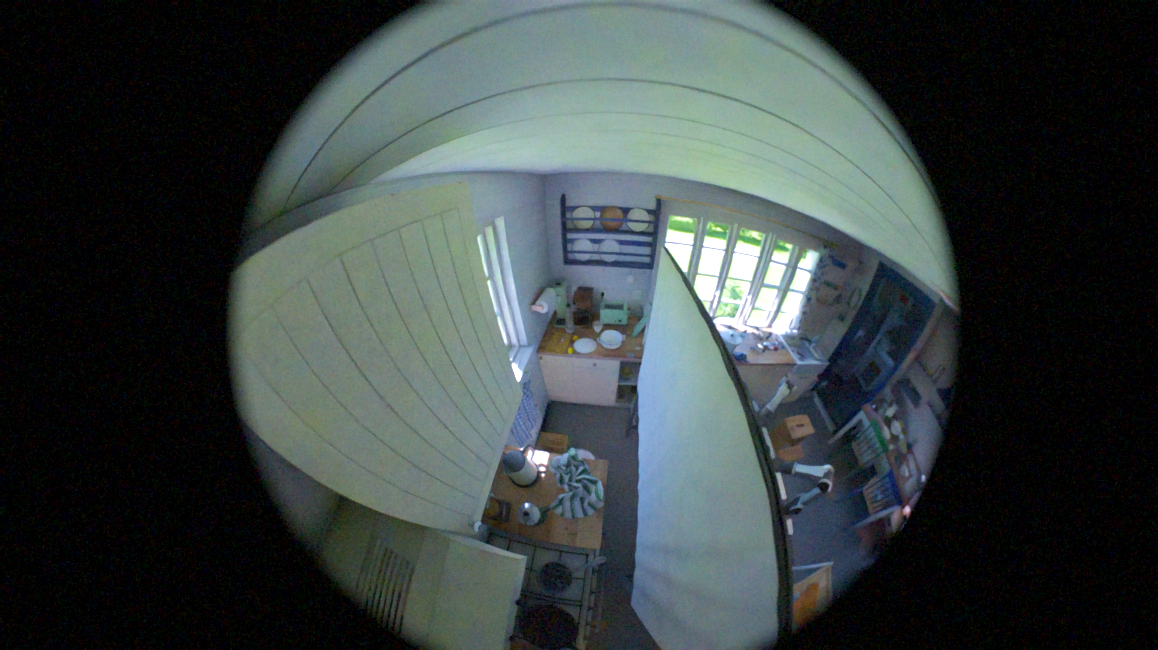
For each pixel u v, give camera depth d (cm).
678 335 63.0
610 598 77.3
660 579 31.6
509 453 88.6
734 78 7.8
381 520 19.3
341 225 11.7
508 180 100.3
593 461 106.6
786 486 126.8
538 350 180.5
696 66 7.9
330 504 14.0
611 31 5.3
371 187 29.3
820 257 143.2
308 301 9.2
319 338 10.8
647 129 28.9
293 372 7.2
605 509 141.2
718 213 148.7
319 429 9.2
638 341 190.4
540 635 26.9
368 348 17.8
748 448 22.0
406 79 5.2
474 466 40.2
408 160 25.8
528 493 89.7
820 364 153.2
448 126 17.9
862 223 36.3
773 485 16.3
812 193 39.1
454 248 33.7
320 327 10.9
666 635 13.4
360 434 14.8
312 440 7.8
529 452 109.4
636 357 174.2
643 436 99.6
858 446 95.6
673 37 5.1
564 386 206.5
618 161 78.4
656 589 30.2
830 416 174.3
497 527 72.3
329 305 12.0
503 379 57.9
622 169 115.9
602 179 150.1
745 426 24.0
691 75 9.4
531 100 16.4
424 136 18.1
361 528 15.3
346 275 13.9
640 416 119.6
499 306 133.3
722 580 13.7
